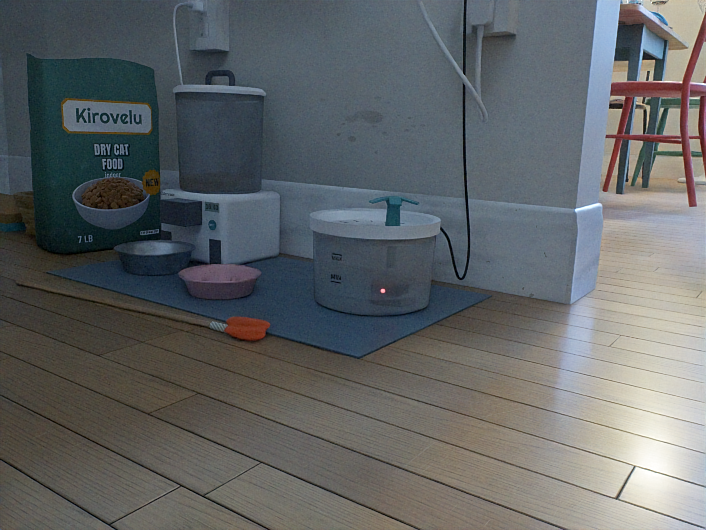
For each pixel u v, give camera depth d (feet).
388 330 2.627
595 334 2.700
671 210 7.585
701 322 2.932
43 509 1.360
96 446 1.631
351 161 3.811
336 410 1.887
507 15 3.032
